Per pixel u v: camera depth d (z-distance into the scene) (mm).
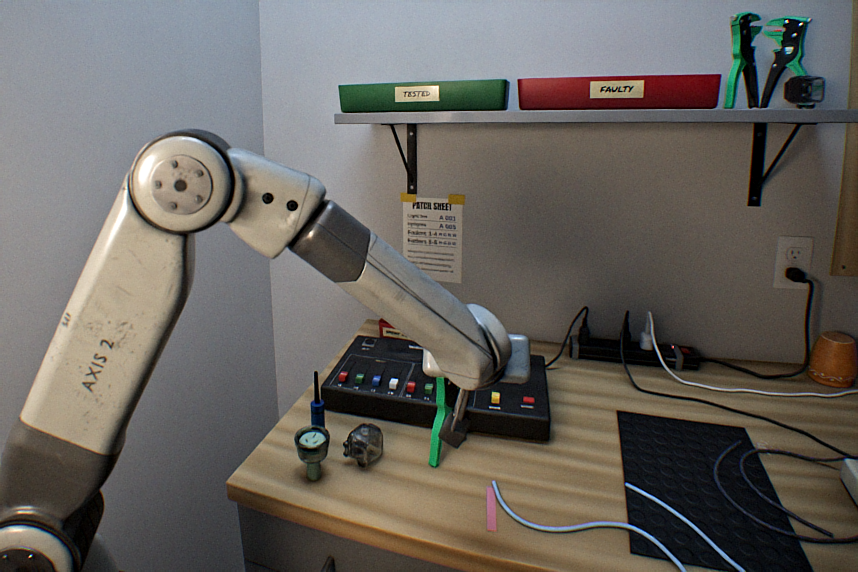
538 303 1103
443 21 1105
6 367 649
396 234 1208
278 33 1258
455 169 1136
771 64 883
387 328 1101
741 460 644
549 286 1090
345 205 1248
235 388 1199
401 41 1145
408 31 1137
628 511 583
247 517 691
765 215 916
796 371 836
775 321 927
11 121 660
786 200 899
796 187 890
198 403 1062
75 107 762
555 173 1057
